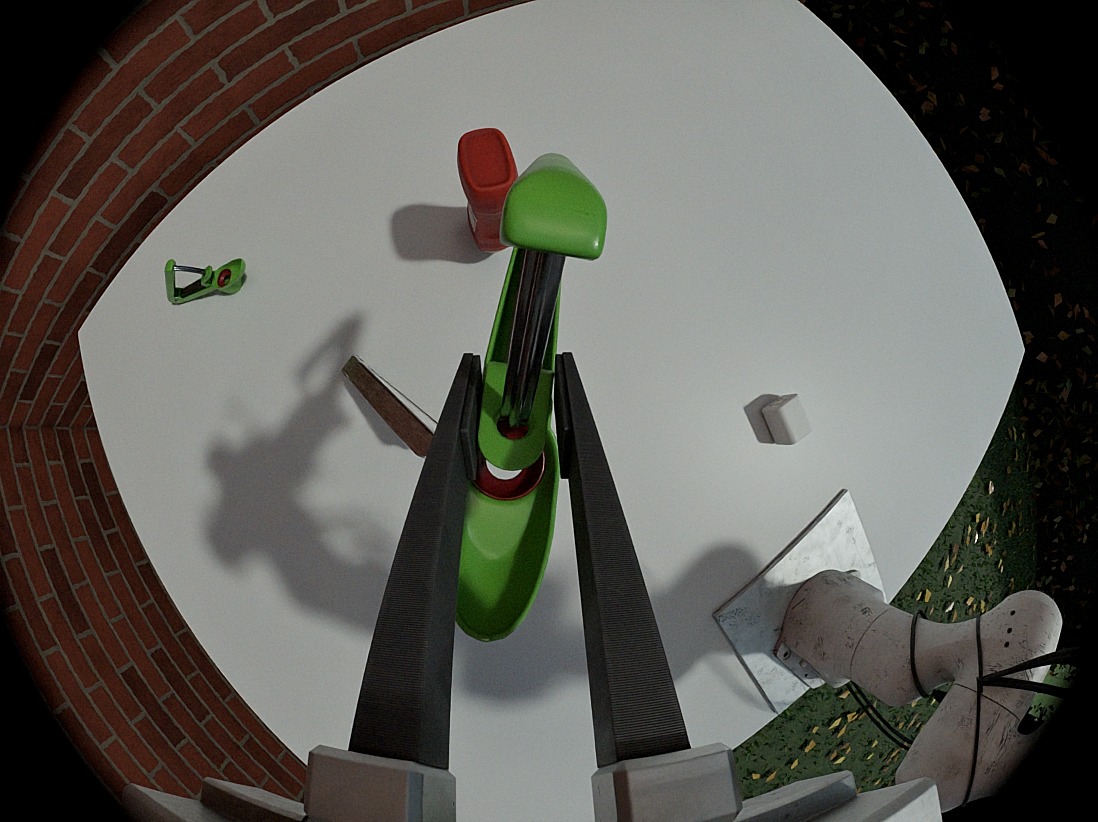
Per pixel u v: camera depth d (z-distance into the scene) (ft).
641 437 1.593
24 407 1.229
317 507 1.466
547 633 1.535
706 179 1.664
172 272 1.102
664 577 1.586
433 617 0.186
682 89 1.681
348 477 1.484
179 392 1.406
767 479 1.641
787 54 1.793
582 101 1.623
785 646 1.567
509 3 1.748
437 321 1.534
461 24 1.584
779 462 1.649
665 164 1.647
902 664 0.899
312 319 1.486
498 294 1.559
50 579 1.131
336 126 1.509
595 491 0.249
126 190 1.157
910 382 1.757
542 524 0.420
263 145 1.468
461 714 1.487
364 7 1.275
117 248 1.389
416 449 1.198
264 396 1.456
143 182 1.228
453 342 1.538
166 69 0.785
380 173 1.526
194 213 1.423
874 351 1.730
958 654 0.715
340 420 1.487
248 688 1.381
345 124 1.514
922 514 1.750
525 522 0.432
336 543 1.469
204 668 2.248
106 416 1.337
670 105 1.667
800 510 1.655
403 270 1.527
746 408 1.640
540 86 1.607
